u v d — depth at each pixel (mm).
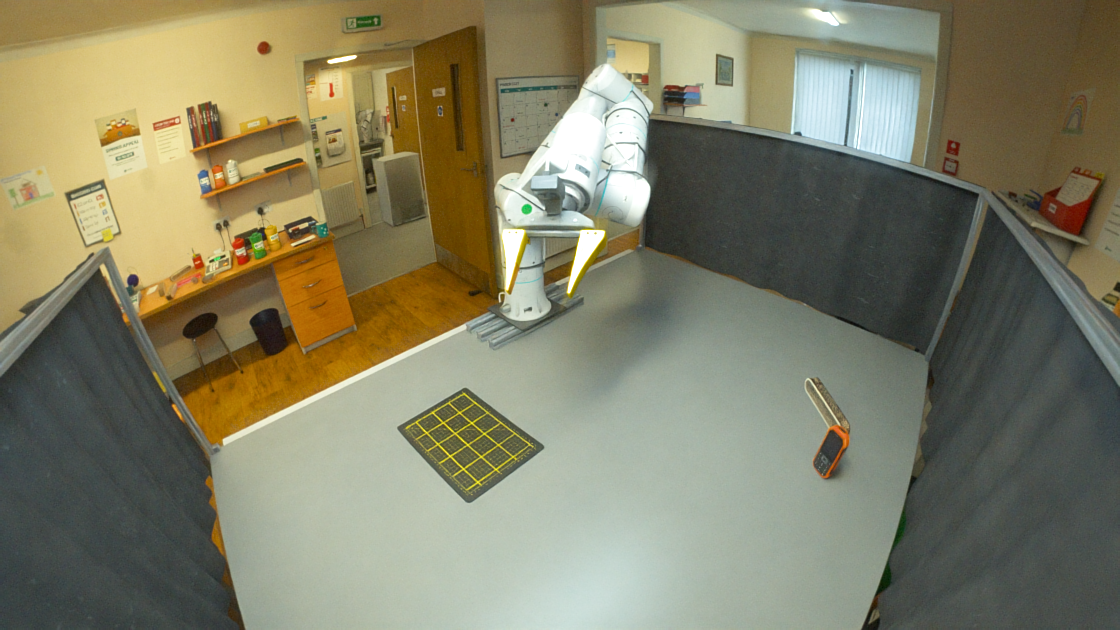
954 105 1429
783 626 480
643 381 1081
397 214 4939
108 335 467
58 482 227
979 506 329
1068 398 233
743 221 1485
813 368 1075
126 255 1792
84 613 180
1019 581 183
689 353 1178
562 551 664
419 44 2951
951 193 863
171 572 364
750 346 1191
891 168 992
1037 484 233
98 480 298
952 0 1190
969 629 210
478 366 1154
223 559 535
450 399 1029
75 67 1183
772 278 1476
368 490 766
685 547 654
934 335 1006
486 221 2959
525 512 742
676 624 520
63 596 168
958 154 1512
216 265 2077
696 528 688
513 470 833
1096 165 723
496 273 3395
